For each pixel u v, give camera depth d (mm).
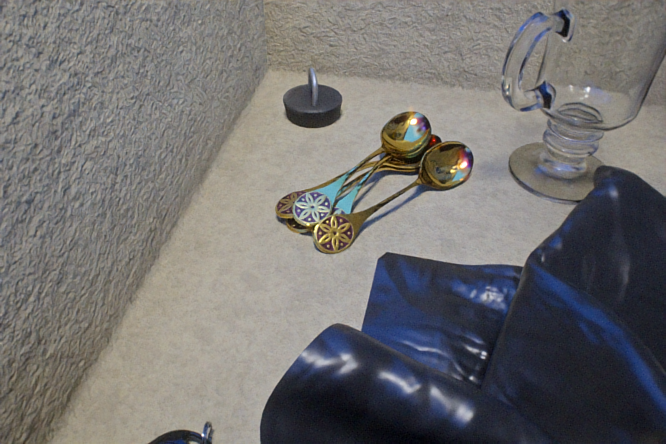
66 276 225
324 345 154
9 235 189
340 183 338
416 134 390
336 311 286
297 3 451
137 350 265
